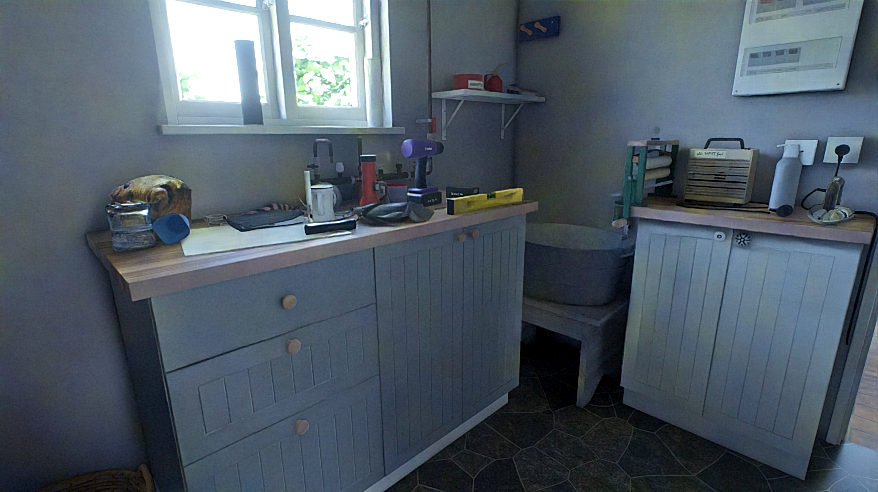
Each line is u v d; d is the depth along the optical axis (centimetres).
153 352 85.1
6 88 96.4
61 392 113.0
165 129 114.9
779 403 136.9
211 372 87.2
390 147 174.8
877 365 209.7
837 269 120.9
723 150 152.7
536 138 222.6
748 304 137.9
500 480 141.9
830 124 142.5
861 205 140.8
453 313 138.5
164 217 98.6
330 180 147.3
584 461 149.8
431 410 139.5
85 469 119.8
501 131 223.1
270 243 96.0
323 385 107.4
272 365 96.5
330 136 155.0
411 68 175.3
